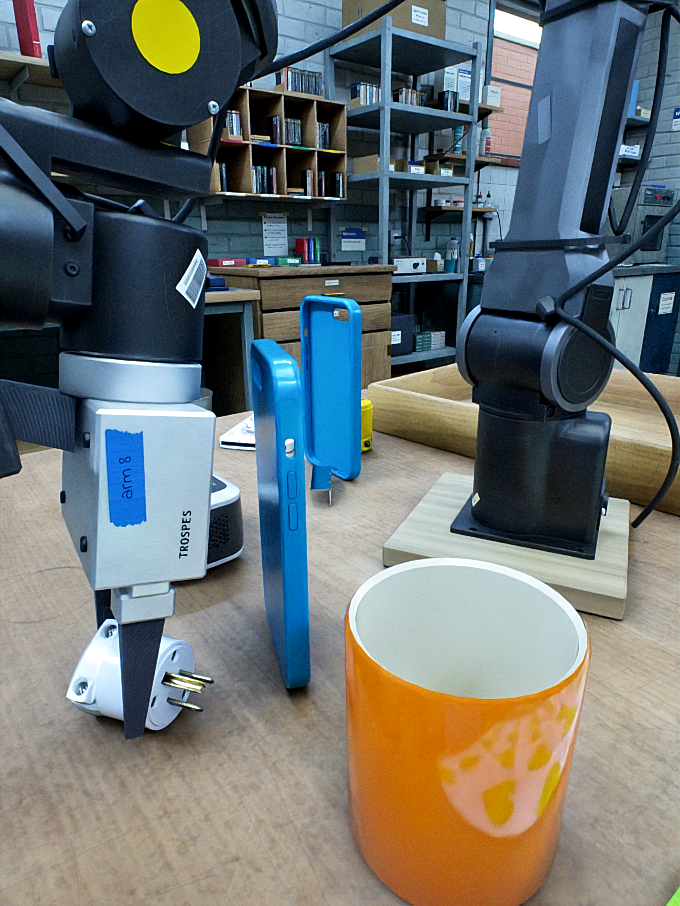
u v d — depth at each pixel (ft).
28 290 0.665
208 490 0.743
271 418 0.823
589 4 1.059
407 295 11.146
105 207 0.852
